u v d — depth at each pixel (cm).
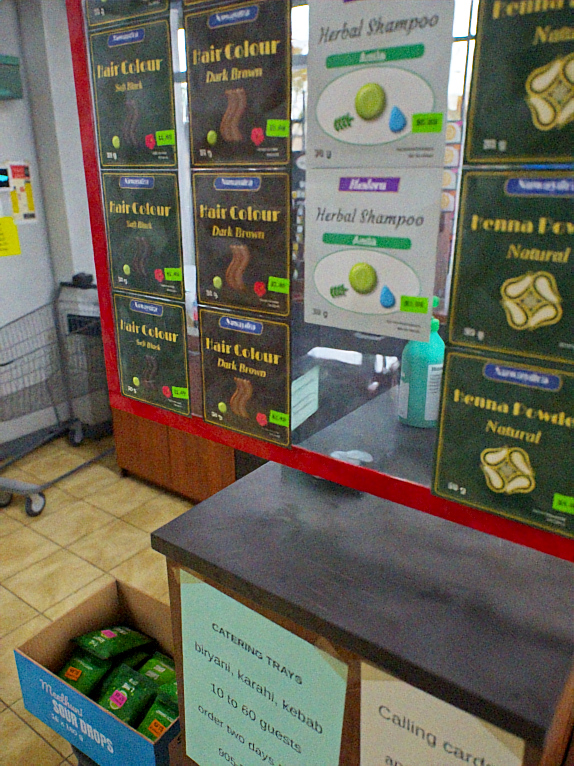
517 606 49.9
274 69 48.7
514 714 40.1
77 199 334.3
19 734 178.7
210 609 59.2
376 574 54.0
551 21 36.5
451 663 44.1
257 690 58.2
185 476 293.3
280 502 65.8
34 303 349.1
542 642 46.1
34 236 341.0
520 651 45.2
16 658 112.3
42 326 326.7
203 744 67.2
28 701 115.0
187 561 57.6
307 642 51.9
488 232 42.1
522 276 41.4
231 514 63.5
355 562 55.6
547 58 37.1
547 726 39.2
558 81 37.1
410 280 46.6
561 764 59.4
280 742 58.4
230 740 63.6
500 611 49.4
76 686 115.3
